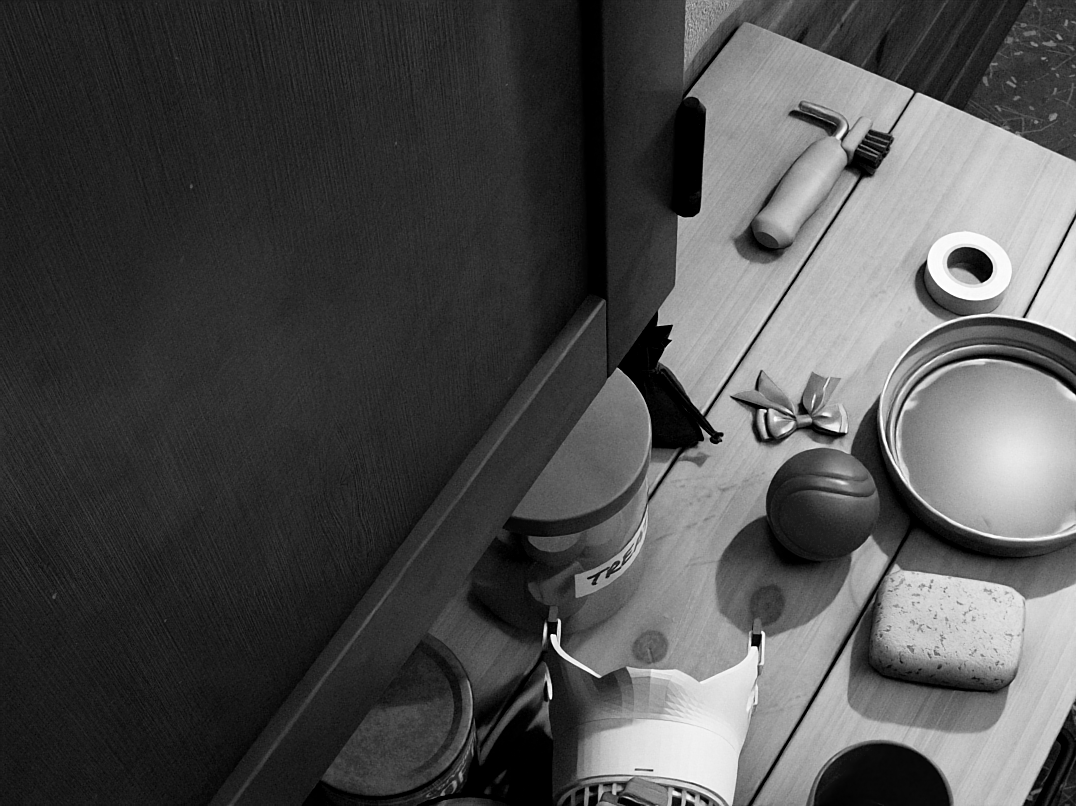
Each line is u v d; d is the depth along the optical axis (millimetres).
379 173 425
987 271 1168
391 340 477
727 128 1261
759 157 1243
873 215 1208
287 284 408
